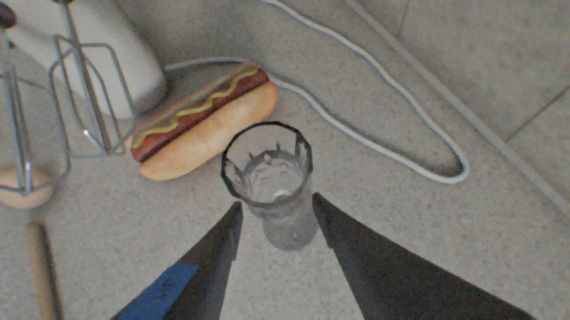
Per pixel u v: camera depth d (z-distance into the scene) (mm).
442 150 290
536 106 234
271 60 354
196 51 371
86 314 261
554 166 247
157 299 74
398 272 76
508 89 248
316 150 302
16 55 398
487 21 234
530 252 248
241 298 255
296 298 251
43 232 295
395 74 330
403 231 264
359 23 364
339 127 305
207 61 354
